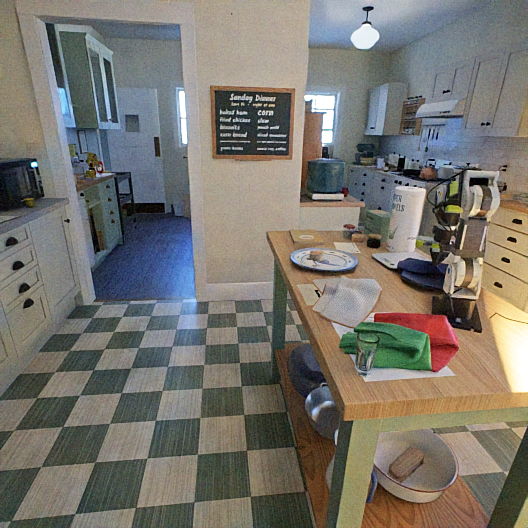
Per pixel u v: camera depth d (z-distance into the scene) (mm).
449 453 1268
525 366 794
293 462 1584
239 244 2944
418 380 742
